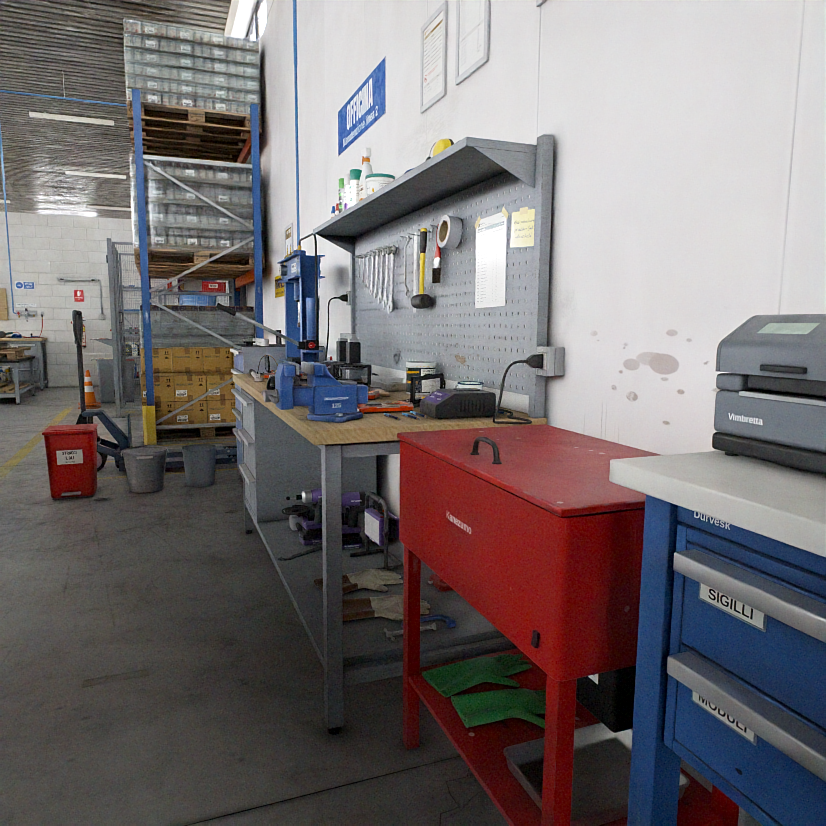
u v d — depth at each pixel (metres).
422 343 2.757
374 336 3.368
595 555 1.040
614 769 1.384
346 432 1.706
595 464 1.323
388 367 3.181
